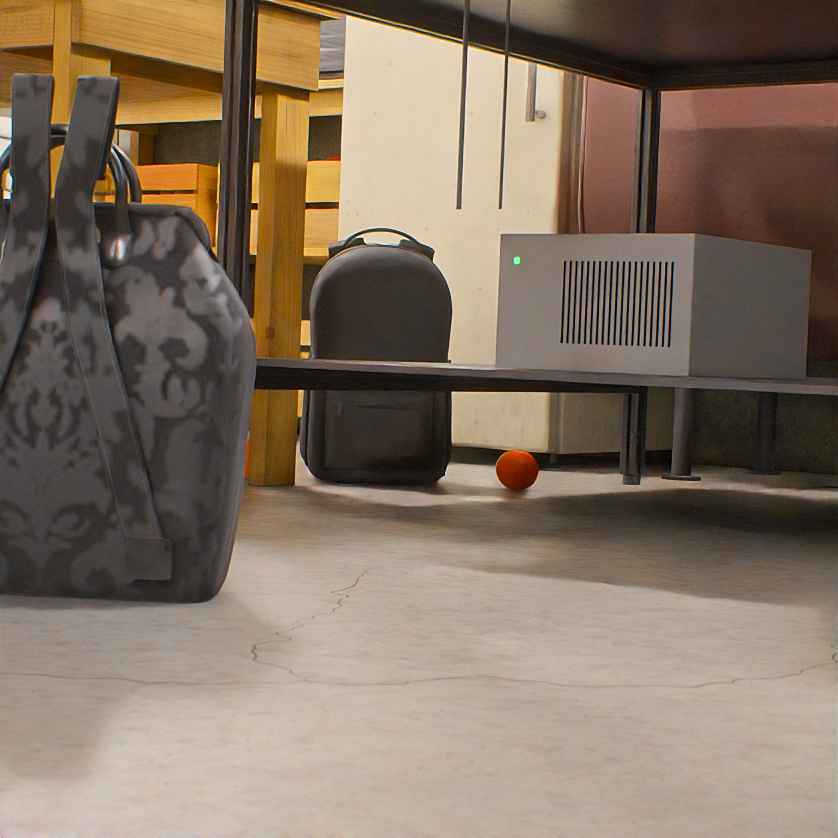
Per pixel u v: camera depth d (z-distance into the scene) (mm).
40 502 1908
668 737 1344
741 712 1450
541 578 2255
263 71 3396
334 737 1297
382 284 3655
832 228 3841
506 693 1490
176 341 1901
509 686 1522
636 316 2846
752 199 3929
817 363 4619
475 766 1225
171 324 1904
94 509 1906
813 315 3973
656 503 3477
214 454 1904
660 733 1357
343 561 2347
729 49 3596
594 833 1066
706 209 3991
